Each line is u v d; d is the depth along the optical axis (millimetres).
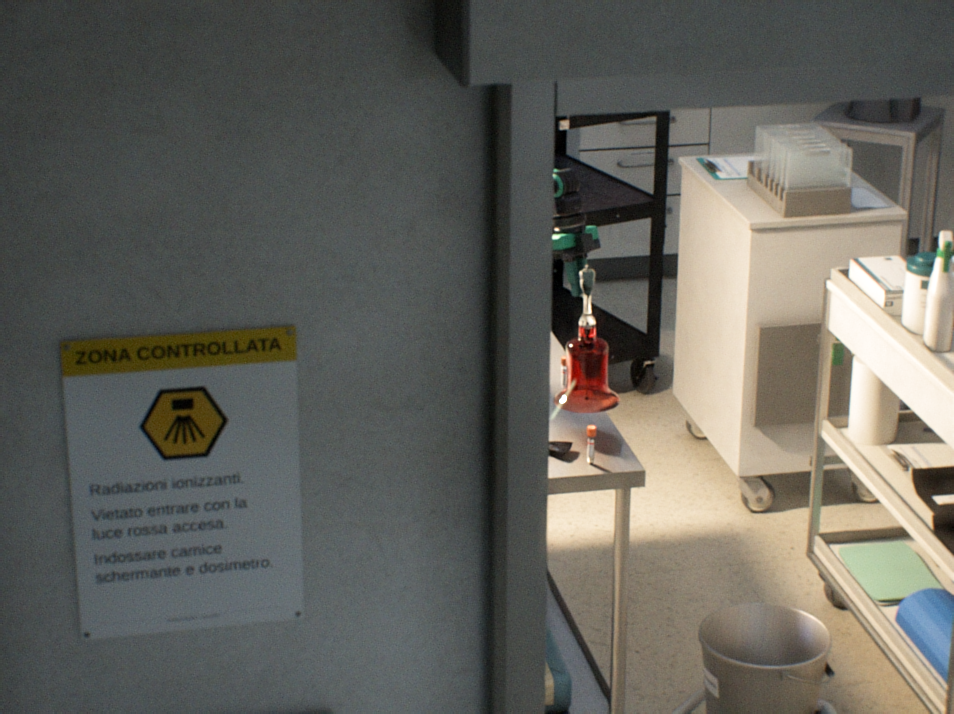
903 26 1796
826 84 1920
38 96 1779
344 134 1847
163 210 1837
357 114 1843
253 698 2030
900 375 4820
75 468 1902
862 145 7888
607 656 5259
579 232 4201
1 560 1923
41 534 1922
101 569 1944
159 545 1947
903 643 4932
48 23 1759
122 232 1837
